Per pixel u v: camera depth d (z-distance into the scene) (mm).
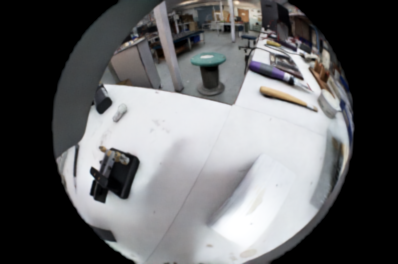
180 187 129
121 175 125
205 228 96
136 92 273
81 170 141
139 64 1125
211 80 1434
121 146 174
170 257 66
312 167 113
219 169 139
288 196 101
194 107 209
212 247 78
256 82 242
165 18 843
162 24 874
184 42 3015
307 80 252
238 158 145
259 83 240
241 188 95
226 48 2854
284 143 146
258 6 3594
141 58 1076
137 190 127
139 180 136
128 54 985
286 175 93
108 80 2832
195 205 114
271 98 206
